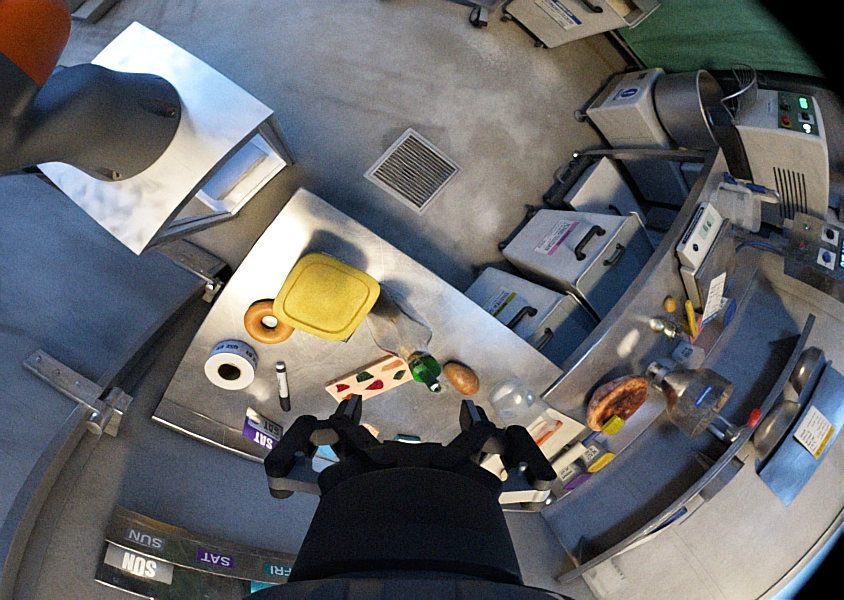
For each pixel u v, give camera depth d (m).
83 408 0.352
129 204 0.442
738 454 0.540
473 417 0.188
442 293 0.585
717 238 0.602
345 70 1.027
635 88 0.852
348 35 0.936
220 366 0.537
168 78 0.349
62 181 0.378
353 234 0.507
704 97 0.650
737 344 0.752
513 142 1.290
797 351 0.376
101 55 0.270
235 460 0.586
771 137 0.327
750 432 0.444
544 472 0.120
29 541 0.143
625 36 0.776
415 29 0.952
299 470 0.137
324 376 0.622
